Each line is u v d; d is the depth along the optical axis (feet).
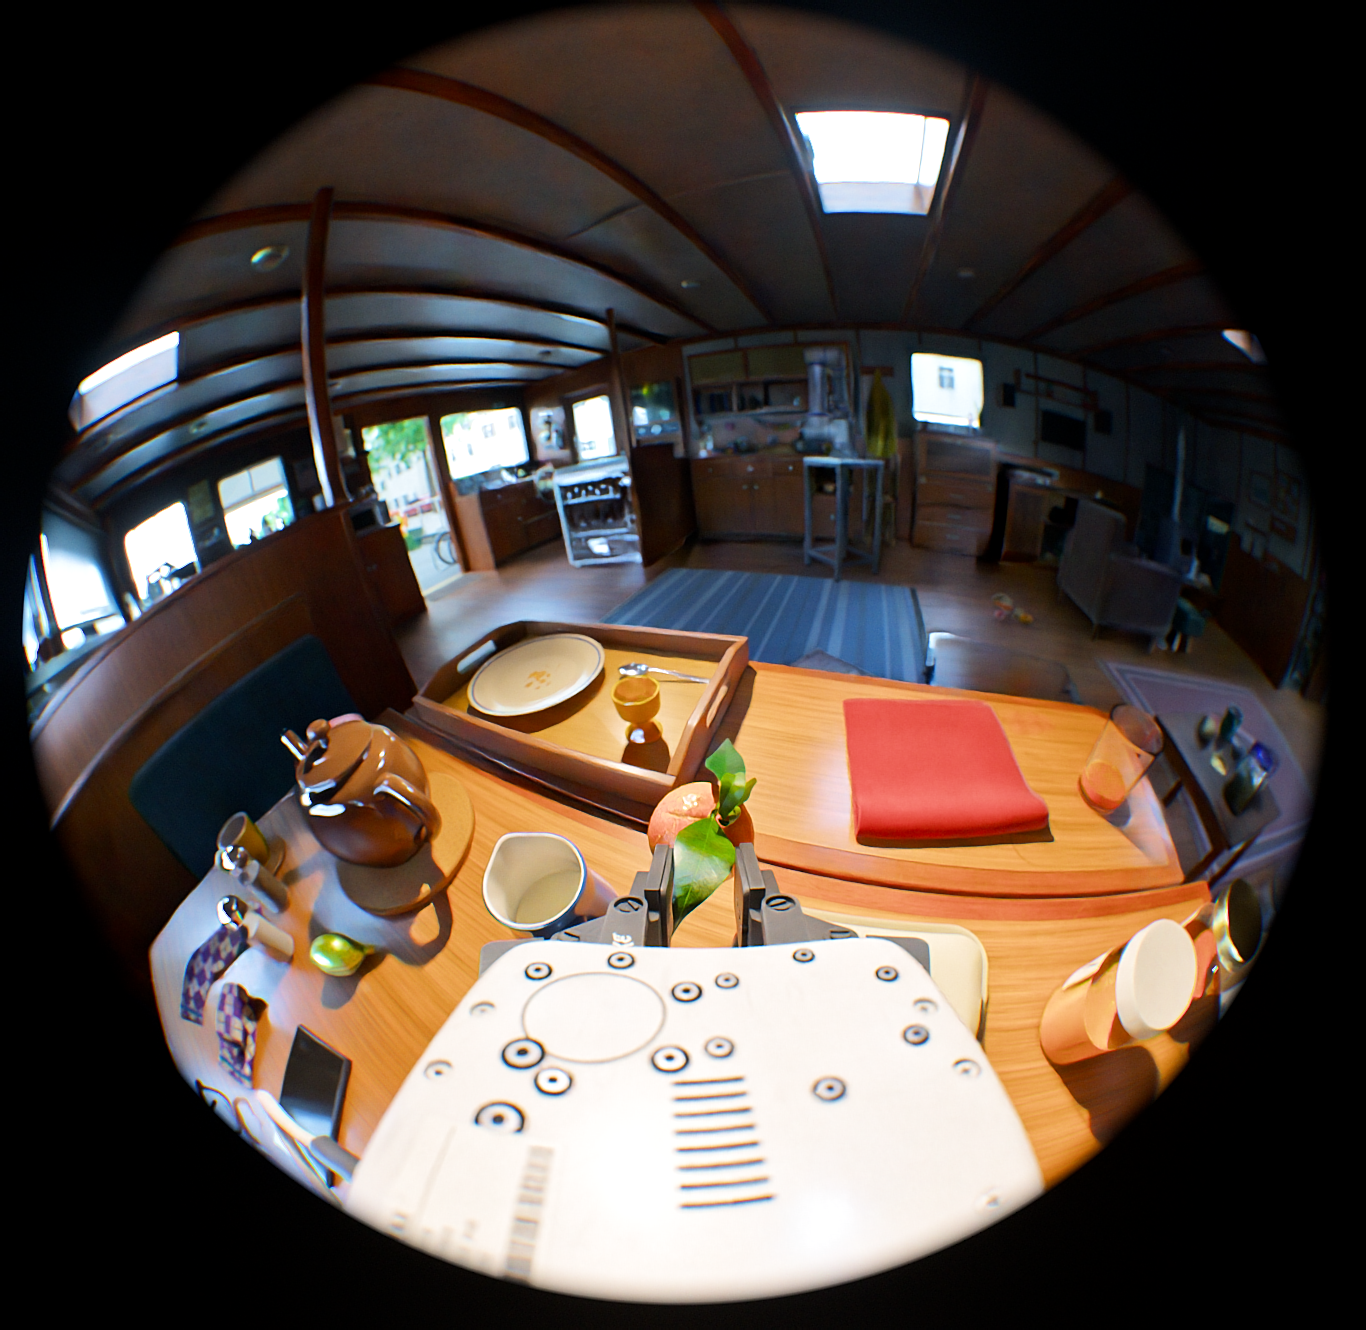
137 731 0.727
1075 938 0.414
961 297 4.923
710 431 12.294
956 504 9.167
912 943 0.245
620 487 10.441
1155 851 0.435
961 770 0.963
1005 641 5.606
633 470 9.475
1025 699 1.189
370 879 0.791
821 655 4.755
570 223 3.225
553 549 14.745
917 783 0.963
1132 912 0.356
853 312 7.649
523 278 4.674
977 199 1.500
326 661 2.281
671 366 11.530
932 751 1.056
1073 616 5.988
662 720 1.375
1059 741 0.956
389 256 2.405
